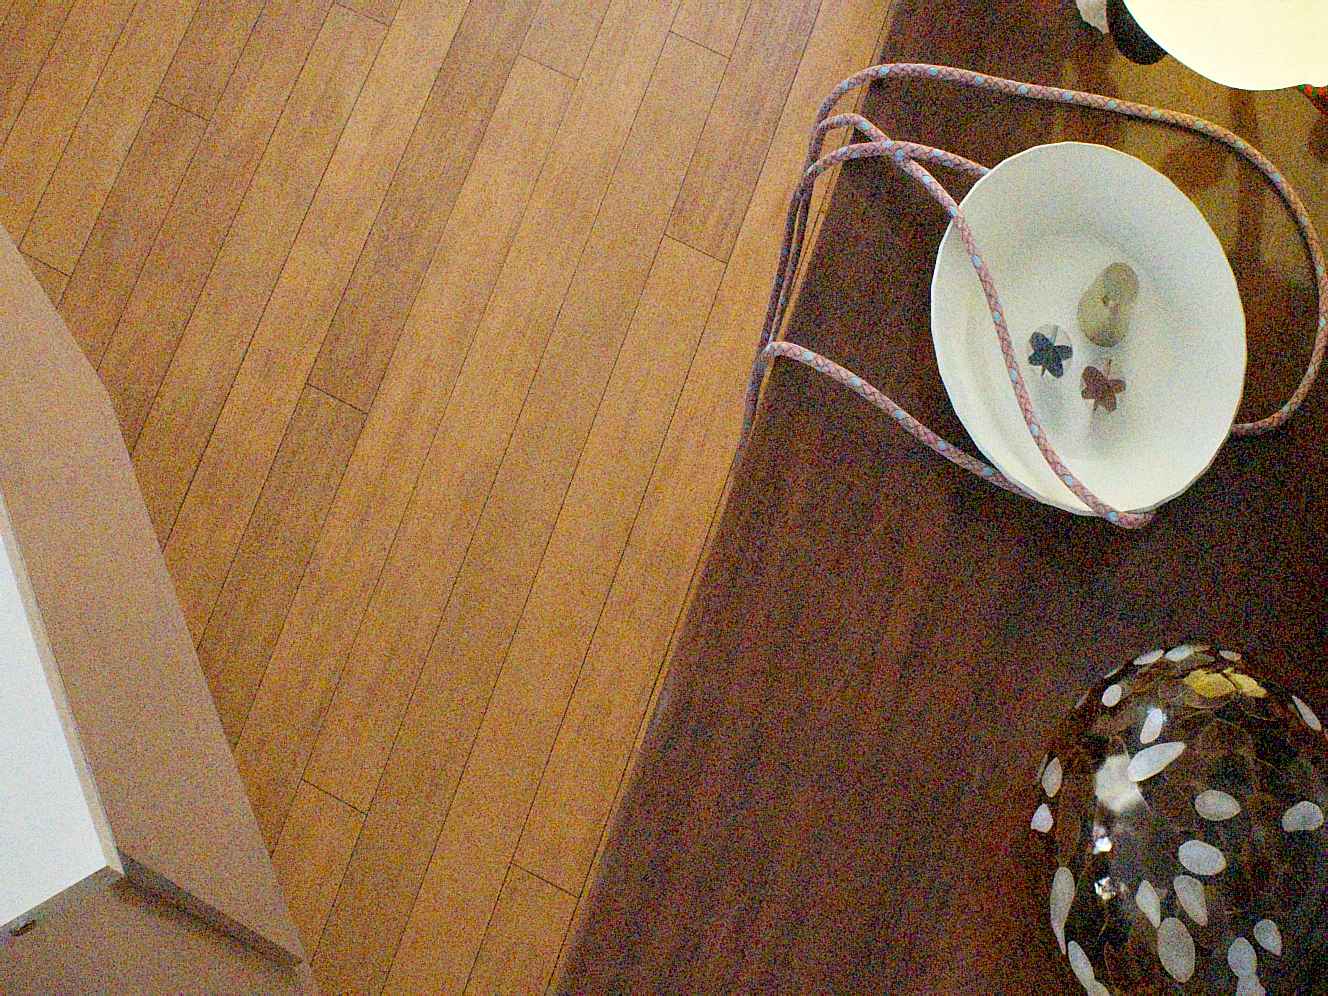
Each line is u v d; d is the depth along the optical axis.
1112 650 0.540
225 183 1.426
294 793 1.293
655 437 1.368
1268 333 0.569
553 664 1.320
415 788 1.295
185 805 0.917
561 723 1.308
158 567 1.181
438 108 1.444
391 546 1.344
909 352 0.567
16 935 0.441
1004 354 0.539
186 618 1.328
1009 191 0.563
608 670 1.319
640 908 0.519
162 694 0.986
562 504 1.354
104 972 0.643
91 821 0.440
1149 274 0.568
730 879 0.521
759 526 0.551
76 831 0.439
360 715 1.309
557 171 1.429
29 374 0.933
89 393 1.155
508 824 1.288
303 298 1.398
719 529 0.553
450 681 1.316
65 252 1.410
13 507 0.757
